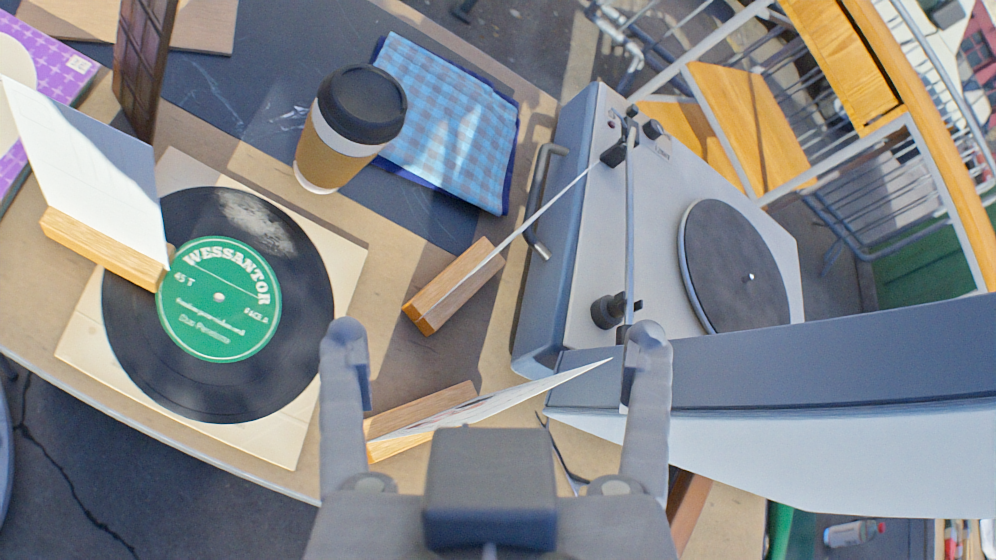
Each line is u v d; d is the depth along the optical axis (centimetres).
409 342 45.6
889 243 290.1
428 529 12.7
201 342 35.4
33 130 22.9
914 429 20.5
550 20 210.7
